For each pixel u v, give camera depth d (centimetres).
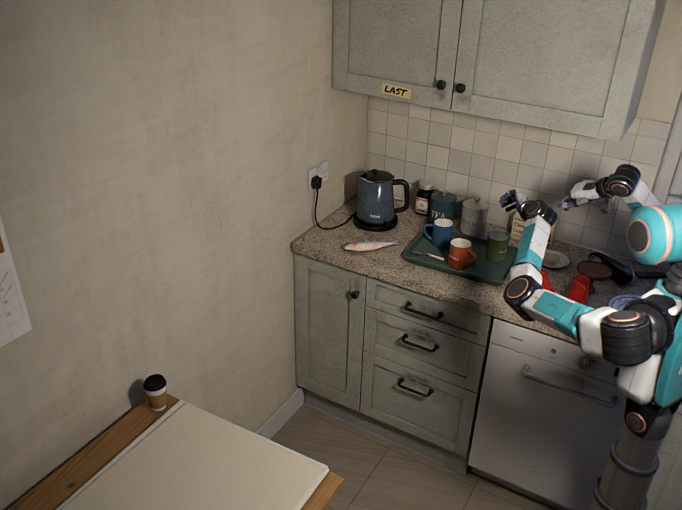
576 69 200.0
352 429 290.2
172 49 170.3
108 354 181.2
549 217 185.7
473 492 261.7
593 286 226.7
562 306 152.8
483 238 260.4
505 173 259.6
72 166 152.8
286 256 253.2
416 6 216.9
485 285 229.3
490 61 212.4
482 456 253.0
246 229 223.7
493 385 234.6
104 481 166.7
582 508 238.8
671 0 206.0
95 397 181.5
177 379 213.0
